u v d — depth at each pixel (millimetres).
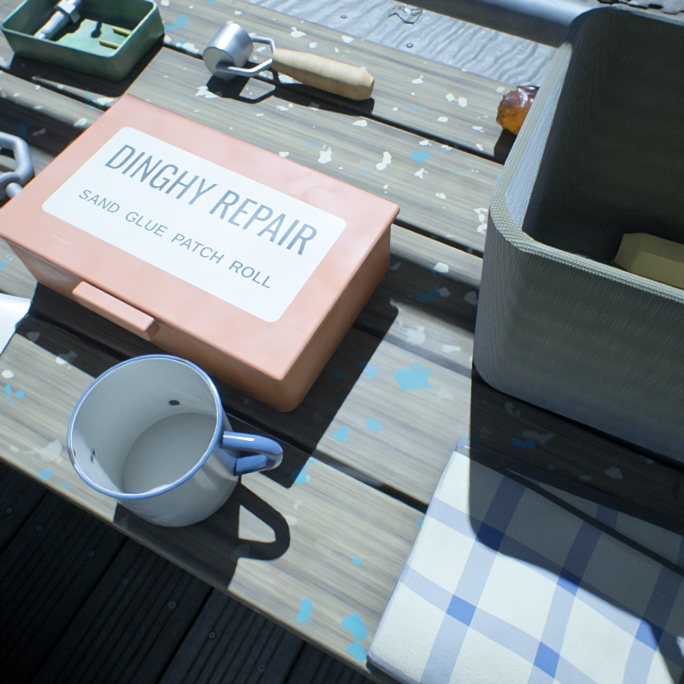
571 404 400
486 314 364
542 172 424
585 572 364
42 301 479
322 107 580
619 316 298
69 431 340
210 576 379
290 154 551
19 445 422
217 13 653
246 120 573
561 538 374
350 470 418
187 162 454
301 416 429
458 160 544
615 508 386
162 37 635
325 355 431
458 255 494
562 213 498
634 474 405
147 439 419
